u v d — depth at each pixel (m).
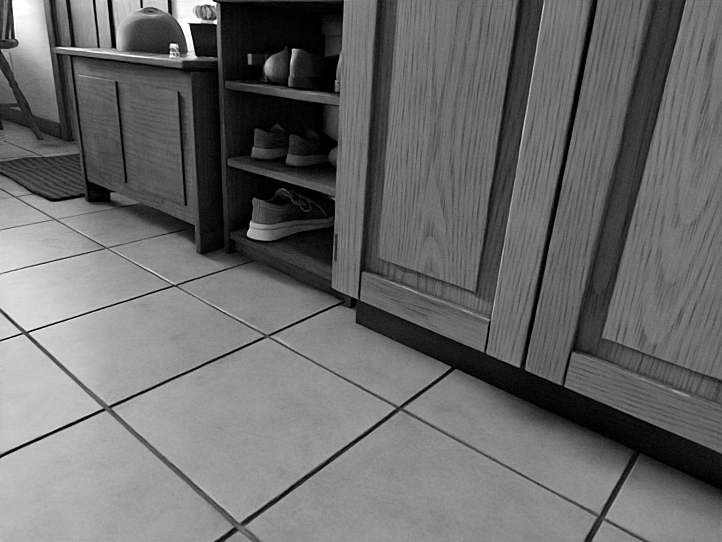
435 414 0.831
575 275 0.671
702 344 0.599
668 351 0.624
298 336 1.024
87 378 0.862
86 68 1.516
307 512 0.644
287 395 0.853
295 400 0.843
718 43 0.520
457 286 0.801
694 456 0.725
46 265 1.255
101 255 1.330
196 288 1.189
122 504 0.637
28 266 1.246
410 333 0.999
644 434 0.762
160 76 1.290
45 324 1.008
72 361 0.903
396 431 0.789
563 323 0.697
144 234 1.483
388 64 0.779
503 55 0.660
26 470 0.675
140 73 1.343
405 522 0.638
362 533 0.620
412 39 0.735
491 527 0.638
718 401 0.609
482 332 0.782
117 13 2.074
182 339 0.989
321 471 0.707
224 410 0.810
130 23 1.459
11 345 0.935
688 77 0.543
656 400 0.645
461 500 0.675
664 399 0.639
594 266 0.662
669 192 0.581
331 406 0.834
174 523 0.617
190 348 0.963
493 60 0.670
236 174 1.326
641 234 0.611
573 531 0.639
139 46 1.450
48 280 1.183
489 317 0.775
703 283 0.583
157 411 0.798
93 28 2.220
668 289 0.607
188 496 0.655
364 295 0.917
